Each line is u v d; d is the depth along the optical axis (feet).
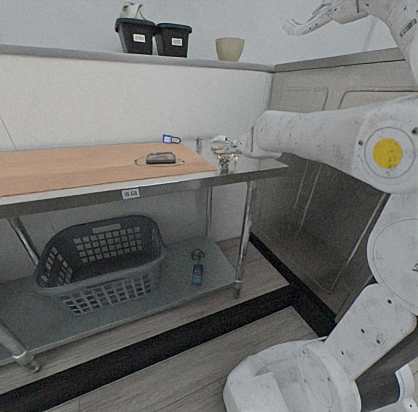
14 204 1.609
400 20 1.291
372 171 0.724
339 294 3.375
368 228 2.757
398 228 0.961
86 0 3.264
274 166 2.498
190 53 4.145
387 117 0.616
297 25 2.153
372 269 1.106
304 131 1.084
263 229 5.010
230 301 3.992
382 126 0.639
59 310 3.182
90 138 3.248
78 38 3.439
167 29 3.055
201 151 3.053
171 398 3.100
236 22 4.182
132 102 3.223
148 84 3.186
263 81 3.852
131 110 3.272
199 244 4.605
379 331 1.218
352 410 1.433
